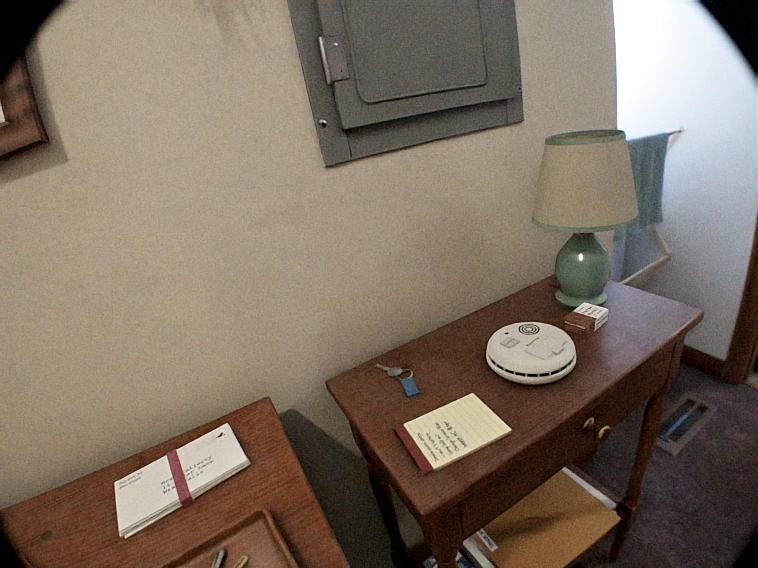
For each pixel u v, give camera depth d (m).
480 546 0.842
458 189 0.676
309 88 0.503
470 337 0.674
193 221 0.495
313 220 0.571
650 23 1.201
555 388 0.522
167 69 0.423
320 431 0.705
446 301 0.748
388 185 0.610
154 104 0.430
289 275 0.581
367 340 0.689
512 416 0.492
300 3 0.460
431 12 0.532
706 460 1.152
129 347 0.504
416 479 0.435
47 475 0.496
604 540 1.024
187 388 0.562
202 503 0.427
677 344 0.627
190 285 0.519
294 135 0.520
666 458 1.205
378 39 0.512
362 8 0.487
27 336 0.437
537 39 0.652
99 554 0.376
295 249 0.573
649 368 0.596
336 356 0.668
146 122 0.432
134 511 0.416
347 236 0.605
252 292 0.563
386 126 0.571
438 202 0.665
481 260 0.756
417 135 0.600
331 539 0.364
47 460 0.490
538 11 0.634
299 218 0.561
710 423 1.276
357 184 0.586
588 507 0.858
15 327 0.427
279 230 0.552
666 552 0.939
